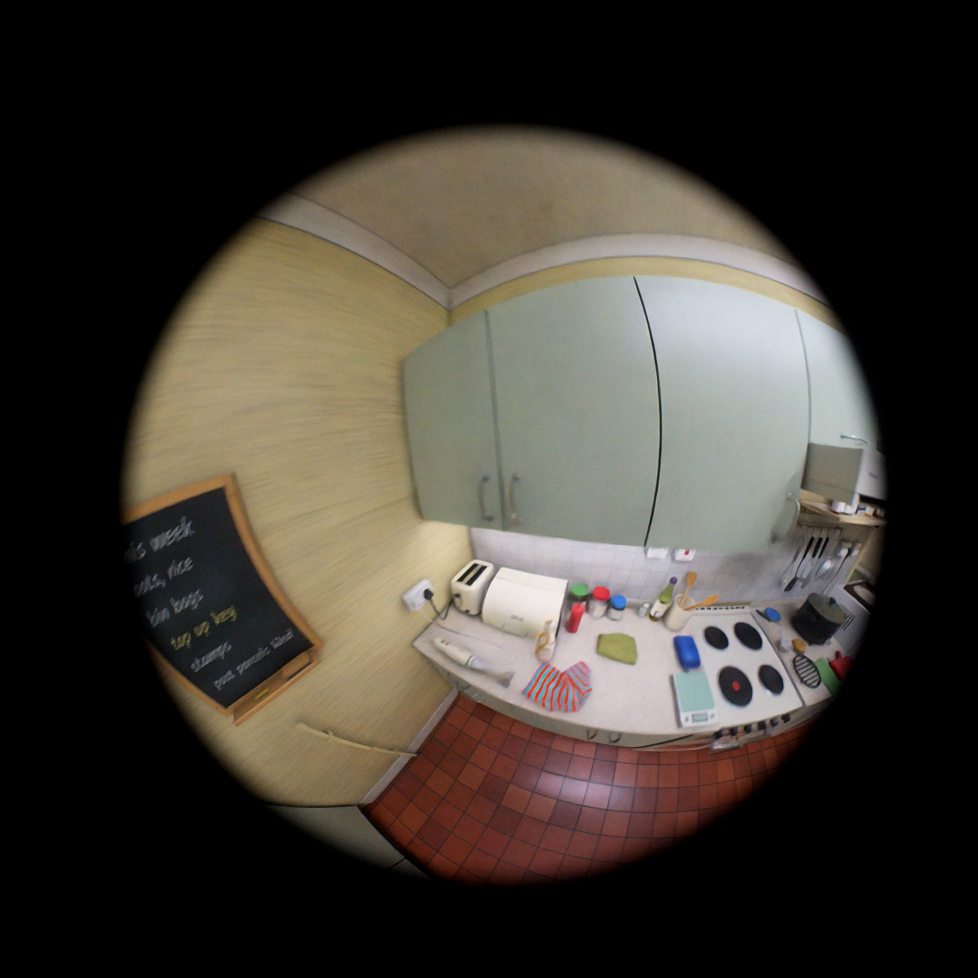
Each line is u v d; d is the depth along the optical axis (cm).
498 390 39.1
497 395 39.7
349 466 41.5
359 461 44.4
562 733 47.2
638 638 51.8
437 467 56.5
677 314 14.0
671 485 28.3
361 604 44.2
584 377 29.8
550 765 36.5
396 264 26.0
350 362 33.2
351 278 18.4
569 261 30.7
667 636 46.7
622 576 68.9
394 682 48.9
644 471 30.5
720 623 37.8
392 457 55.6
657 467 28.9
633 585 67.3
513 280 44.1
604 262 25.8
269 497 21.1
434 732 57.6
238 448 12.5
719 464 21.0
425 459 58.1
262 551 19.0
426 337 56.2
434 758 40.0
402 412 56.1
